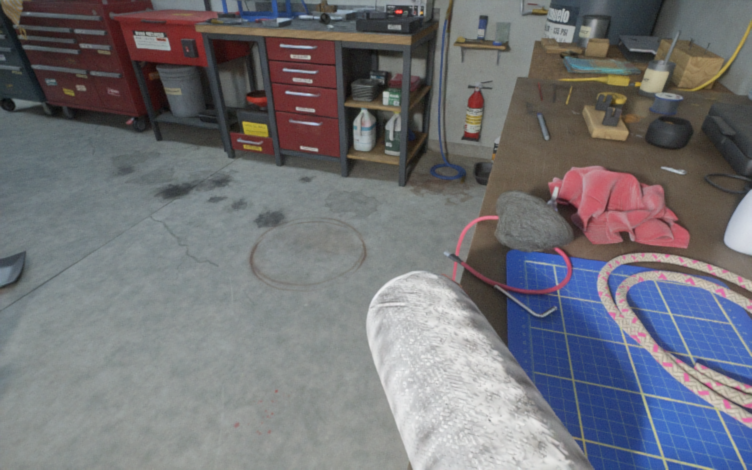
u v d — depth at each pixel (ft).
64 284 5.999
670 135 2.311
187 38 8.745
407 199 8.155
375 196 8.253
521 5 7.748
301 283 6.046
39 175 9.016
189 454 3.947
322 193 8.352
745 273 1.426
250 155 9.952
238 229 7.239
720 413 0.974
